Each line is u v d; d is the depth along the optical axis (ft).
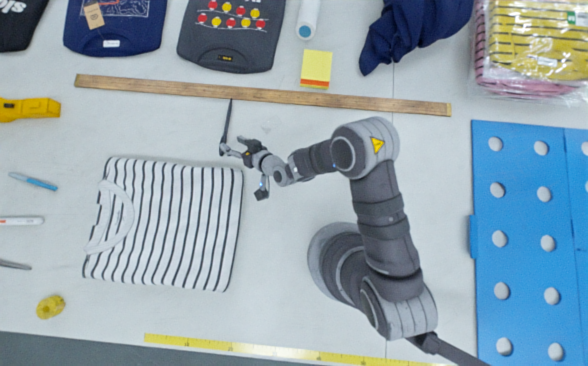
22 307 1.629
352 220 1.714
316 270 1.515
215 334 1.599
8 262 1.671
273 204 1.733
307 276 1.655
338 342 1.589
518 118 1.830
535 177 1.732
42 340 4.152
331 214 1.721
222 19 1.907
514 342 1.562
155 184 1.683
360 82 1.881
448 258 1.671
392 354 1.576
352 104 1.831
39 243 1.695
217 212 1.651
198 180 1.659
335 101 1.836
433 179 1.758
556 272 1.629
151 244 1.619
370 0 1.997
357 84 1.878
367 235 0.767
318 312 1.618
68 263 1.673
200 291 1.641
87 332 1.603
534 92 1.801
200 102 1.859
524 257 1.645
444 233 1.697
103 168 1.779
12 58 1.923
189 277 1.539
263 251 1.682
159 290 1.643
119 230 1.664
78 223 1.716
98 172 1.774
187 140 1.811
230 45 1.868
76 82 1.866
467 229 1.701
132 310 1.624
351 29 1.955
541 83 1.698
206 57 1.883
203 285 1.529
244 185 1.755
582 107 1.843
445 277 1.651
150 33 1.900
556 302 1.624
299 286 1.644
